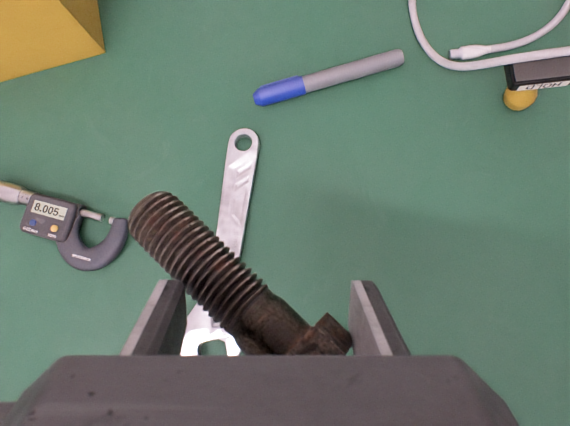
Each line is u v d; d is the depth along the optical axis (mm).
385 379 101
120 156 434
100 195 428
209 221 410
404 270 382
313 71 429
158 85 445
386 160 403
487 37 416
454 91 409
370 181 401
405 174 399
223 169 419
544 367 355
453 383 100
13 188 419
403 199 394
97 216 410
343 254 390
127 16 465
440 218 387
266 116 425
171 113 437
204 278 170
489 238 379
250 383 99
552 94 398
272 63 435
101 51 456
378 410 93
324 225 397
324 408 93
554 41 408
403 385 99
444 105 407
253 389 98
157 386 98
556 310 362
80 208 412
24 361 403
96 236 420
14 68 451
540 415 348
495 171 390
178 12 459
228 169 409
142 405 93
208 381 100
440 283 376
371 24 432
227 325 168
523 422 348
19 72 458
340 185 403
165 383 99
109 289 408
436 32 423
